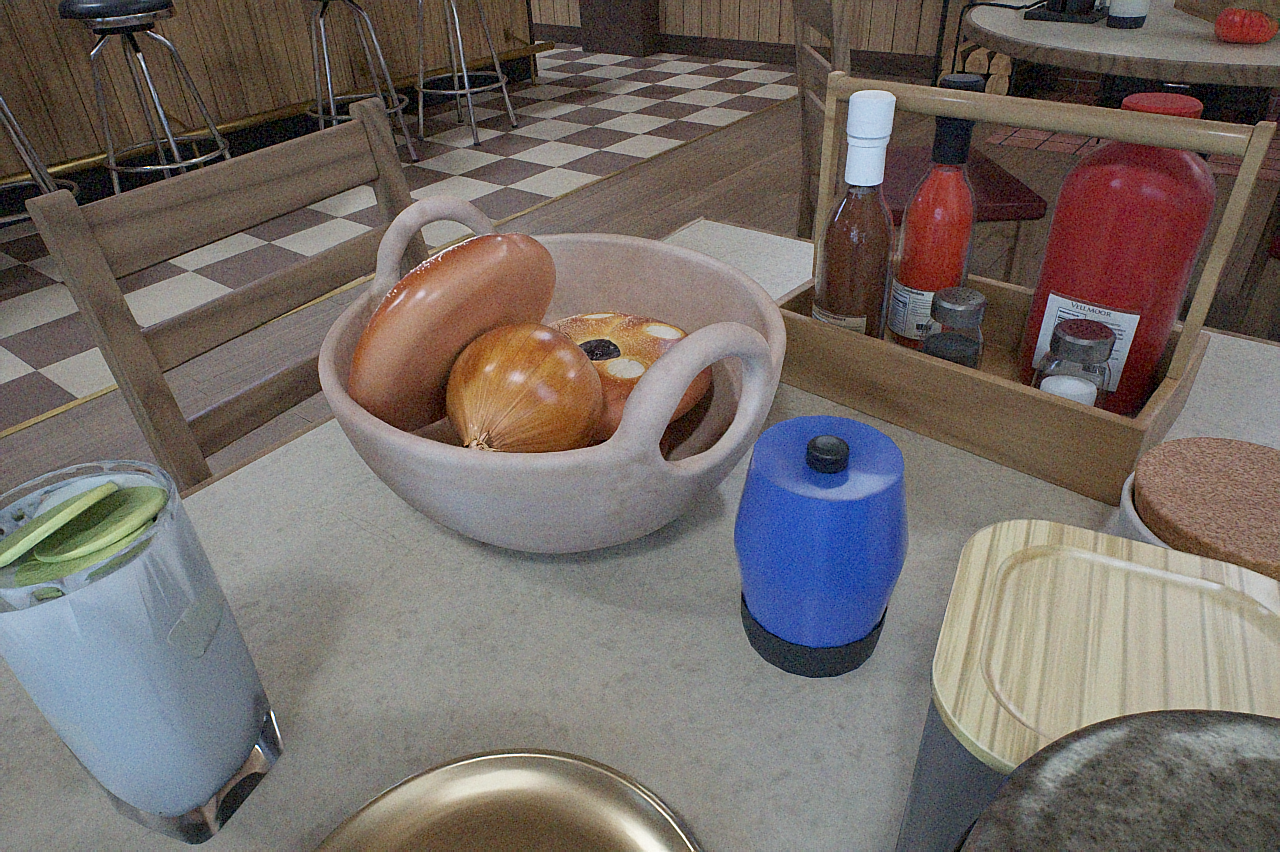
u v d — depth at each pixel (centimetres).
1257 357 61.7
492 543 44.3
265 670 41.4
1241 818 12.7
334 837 32.7
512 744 37.2
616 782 34.3
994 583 26.0
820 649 38.1
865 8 475.8
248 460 56.5
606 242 58.8
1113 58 148.9
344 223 317.6
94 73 296.8
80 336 246.8
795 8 187.7
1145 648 24.1
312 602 45.1
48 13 321.3
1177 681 23.1
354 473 54.7
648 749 36.7
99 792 36.2
